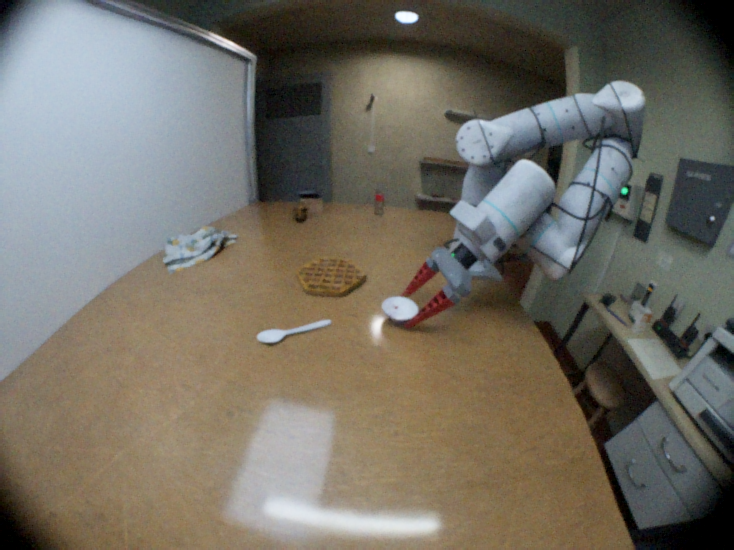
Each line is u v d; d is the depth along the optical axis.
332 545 0.123
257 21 1.180
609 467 0.418
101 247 0.450
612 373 0.593
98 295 0.438
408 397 0.313
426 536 0.130
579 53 0.562
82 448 0.104
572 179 0.996
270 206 1.343
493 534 0.111
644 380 0.446
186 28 0.432
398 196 2.622
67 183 0.273
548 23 0.528
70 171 0.273
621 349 0.673
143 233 0.641
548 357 0.356
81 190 0.332
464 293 0.372
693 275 0.277
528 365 0.347
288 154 2.271
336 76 2.025
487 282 0.623
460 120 2.103
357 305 0.517
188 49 0.536
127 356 0.298
